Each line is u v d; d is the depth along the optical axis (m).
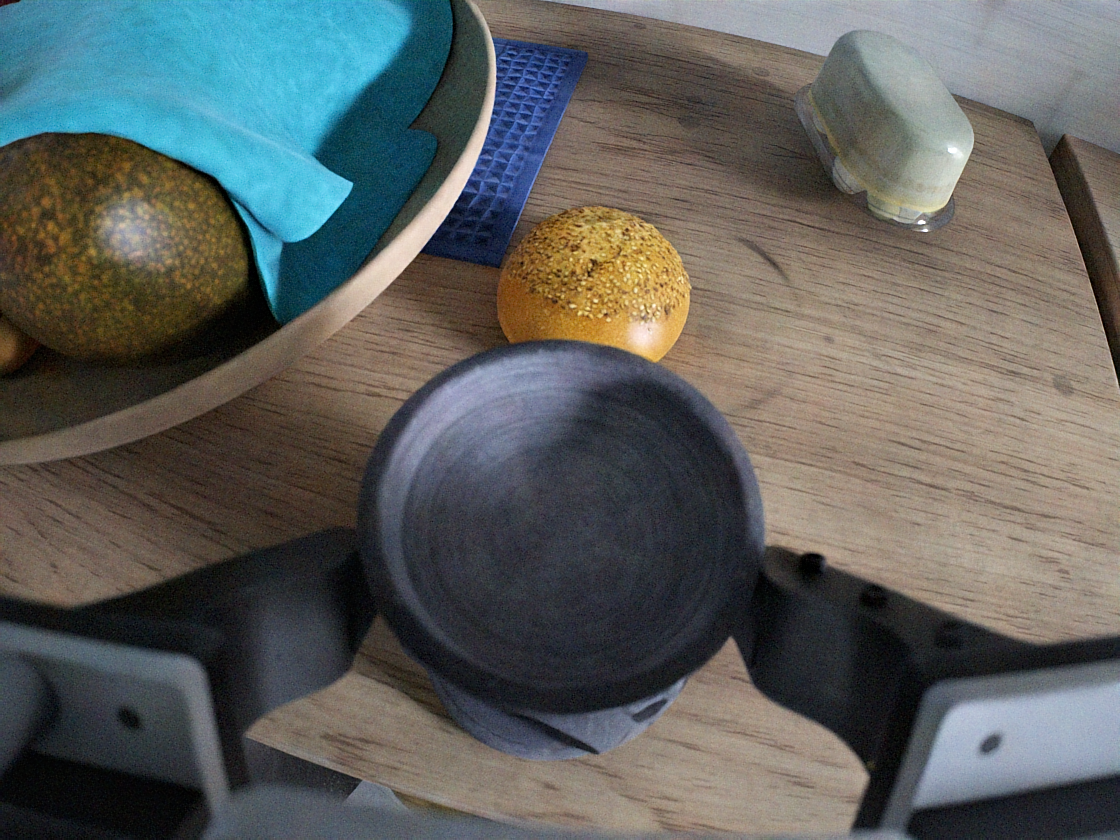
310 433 0.241
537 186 0.315
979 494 0.238
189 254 0.157
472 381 0.138
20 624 0.059
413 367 0.258
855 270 0.297
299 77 0.231
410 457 0.132
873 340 0.275
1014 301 0.294
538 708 0.104
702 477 0.137
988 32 0.356
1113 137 0.378
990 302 0.292
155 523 0.219
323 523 0.223
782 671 0.111
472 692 0.105
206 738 0.058
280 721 0.188
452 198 0.204
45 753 0.057
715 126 0.349
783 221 0.311
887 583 0.219
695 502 0.135
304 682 0.107
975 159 0.354
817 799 0.181
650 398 0.141
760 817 0.179
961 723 0.057
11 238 0.130
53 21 0.169
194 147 0.149
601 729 0.144
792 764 0.187
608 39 0.394
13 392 0.199
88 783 0.055
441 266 0.286
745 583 0.116
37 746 0.057
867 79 0.279
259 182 0.165
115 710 0.056
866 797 0.069
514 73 0.363
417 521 0.131
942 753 0.057
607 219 0.254
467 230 0.294
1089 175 0.361
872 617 0.097
